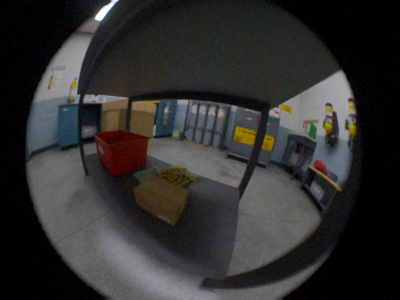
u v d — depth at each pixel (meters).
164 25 0.078
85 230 0.185
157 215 0.328
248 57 0.154
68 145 0.777
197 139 2.719
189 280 0.174
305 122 1.300
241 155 1.888
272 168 1.851
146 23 0.059
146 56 0.201
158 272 0.189
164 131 2.795
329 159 0.495
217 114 2.621
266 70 0.173
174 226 0.313
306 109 1.206
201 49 0.172
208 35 0.112
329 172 0.382
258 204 0.749
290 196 0.829
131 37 0.090
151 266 0.211
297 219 0.444
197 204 0.456
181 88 0.577
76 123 0.849
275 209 0.655
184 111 2.994
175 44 0.154
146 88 0.595
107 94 0.624
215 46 0.149
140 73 0.332
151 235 0.248
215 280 0.132
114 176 0.489
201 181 0.668
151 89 0.626
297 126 1.686
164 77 0.402
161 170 0.701
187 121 3.028
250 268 0.202
